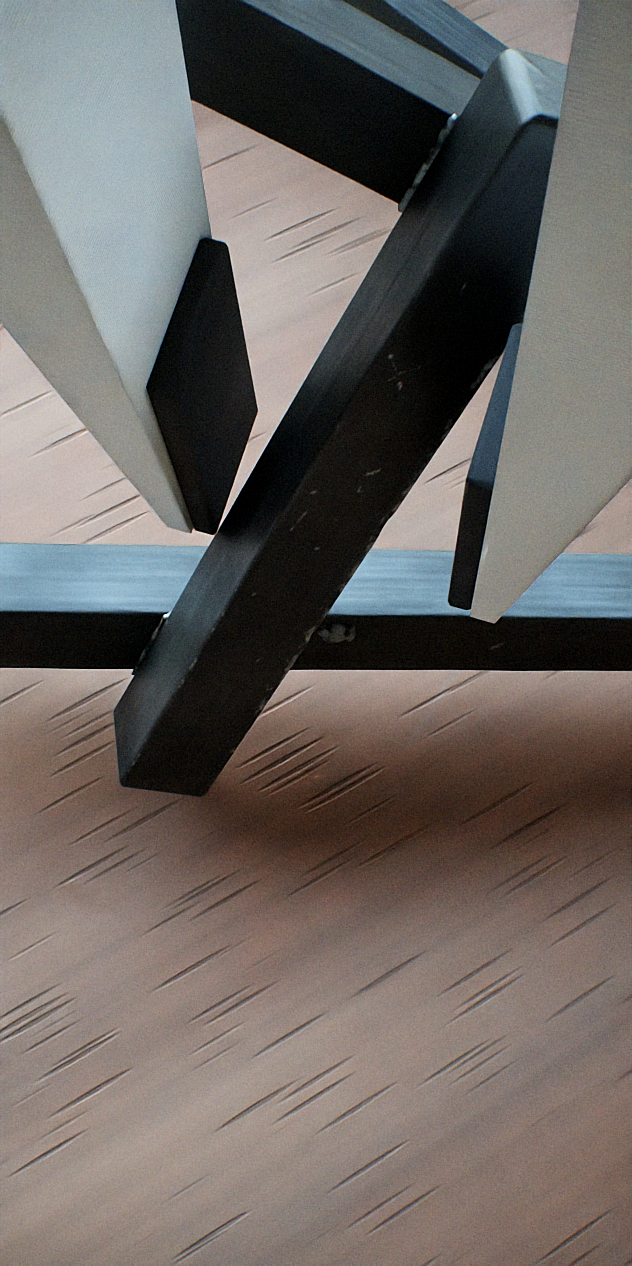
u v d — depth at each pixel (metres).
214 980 0.163
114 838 0.165
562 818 0.175
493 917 0.171
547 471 0.102
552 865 0.173
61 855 0.164
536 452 0.099
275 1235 0.157
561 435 0.095
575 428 0.093
